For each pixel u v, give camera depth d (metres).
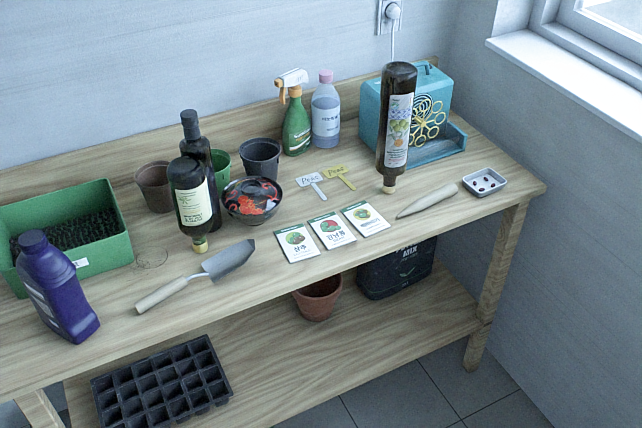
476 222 1.819
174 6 1.229
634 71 1.314
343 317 1.765
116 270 1.199
